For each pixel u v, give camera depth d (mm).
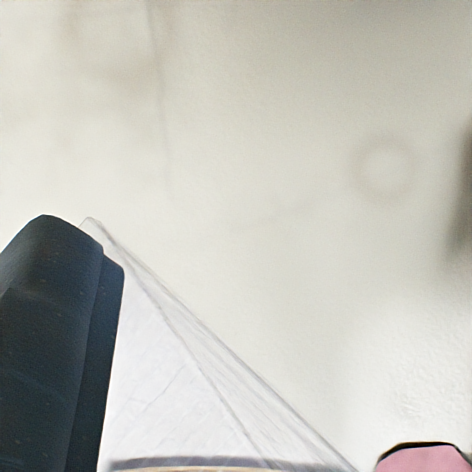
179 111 202
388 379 206
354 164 200
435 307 203
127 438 214
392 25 195
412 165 199
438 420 206
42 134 205
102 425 107
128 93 202
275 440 211
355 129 199
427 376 205
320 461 210
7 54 204
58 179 207
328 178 201
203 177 203
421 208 200
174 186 204
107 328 121
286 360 208
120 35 201
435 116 197
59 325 113
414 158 199
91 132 204
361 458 209
